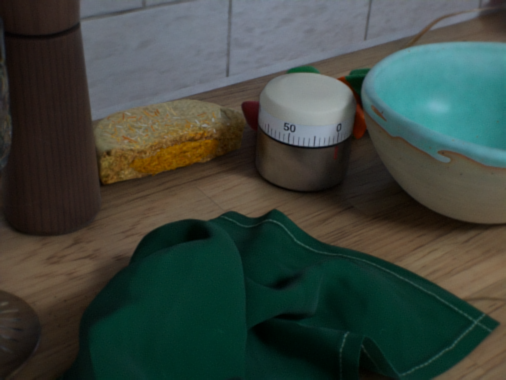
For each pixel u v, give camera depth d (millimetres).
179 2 594
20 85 425
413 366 398
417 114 563
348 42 721
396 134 467
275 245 457
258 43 658
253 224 478
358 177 546
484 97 569
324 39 701
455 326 426
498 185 451
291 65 688
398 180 503
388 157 489
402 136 463
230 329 385
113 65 585
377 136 489
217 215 500
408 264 470
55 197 458
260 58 667
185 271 375
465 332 422
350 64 701
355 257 468
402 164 478
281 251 459
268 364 395
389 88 549
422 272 464
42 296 430
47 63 420
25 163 447
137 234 479
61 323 413
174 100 626
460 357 406
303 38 686
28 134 438
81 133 452
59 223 467
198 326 378
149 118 547
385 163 504
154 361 361
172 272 371
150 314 356
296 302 400
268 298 394
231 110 554
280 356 397
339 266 428
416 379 390
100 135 517
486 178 449
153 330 359
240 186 529
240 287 392
